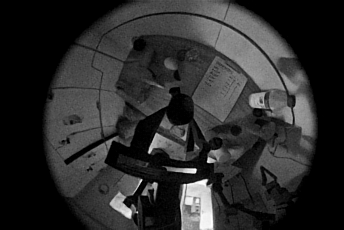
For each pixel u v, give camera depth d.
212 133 0.264
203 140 0.096
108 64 0.308
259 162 0.394
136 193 0.204
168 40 0.173
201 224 0.840
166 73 0.261
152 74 0.250
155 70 0.261
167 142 0.470
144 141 0.059
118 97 0.789
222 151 0.265
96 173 0.660
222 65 0.188
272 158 0.258
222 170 0.475
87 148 0.430
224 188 0.606
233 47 0.097
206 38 0.120
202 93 0.264
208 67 0.210
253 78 0.158
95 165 0.645
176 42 0.176
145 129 0.057
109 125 0.868
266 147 0.384
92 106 0.405
